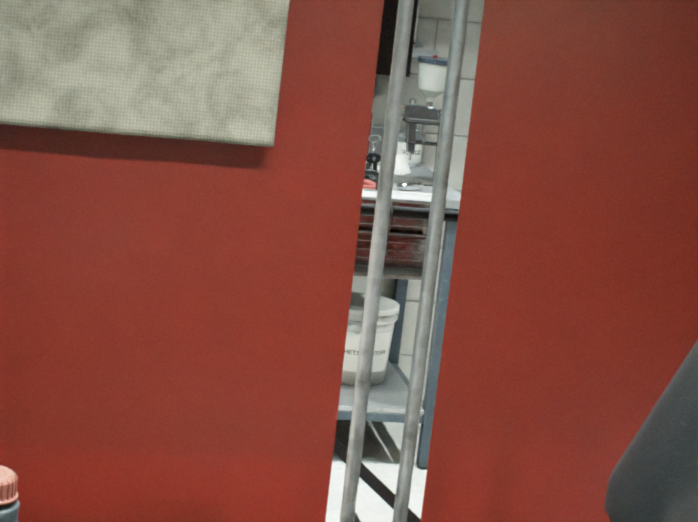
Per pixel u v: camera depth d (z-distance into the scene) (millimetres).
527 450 3458
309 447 3377
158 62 3134
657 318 3448
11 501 1997
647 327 3448
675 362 3475
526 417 3443
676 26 3330
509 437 3446
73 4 3086
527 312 3398
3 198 3175
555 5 3280
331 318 3331
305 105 3237
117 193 3210
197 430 3331
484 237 3351
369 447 6210
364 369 3351
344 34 3222
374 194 4340
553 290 3397
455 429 3422
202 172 3229
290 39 3207
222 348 3306
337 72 3235
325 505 3408
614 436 3485
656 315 3446
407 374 6668
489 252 3359
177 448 3332
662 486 1448
